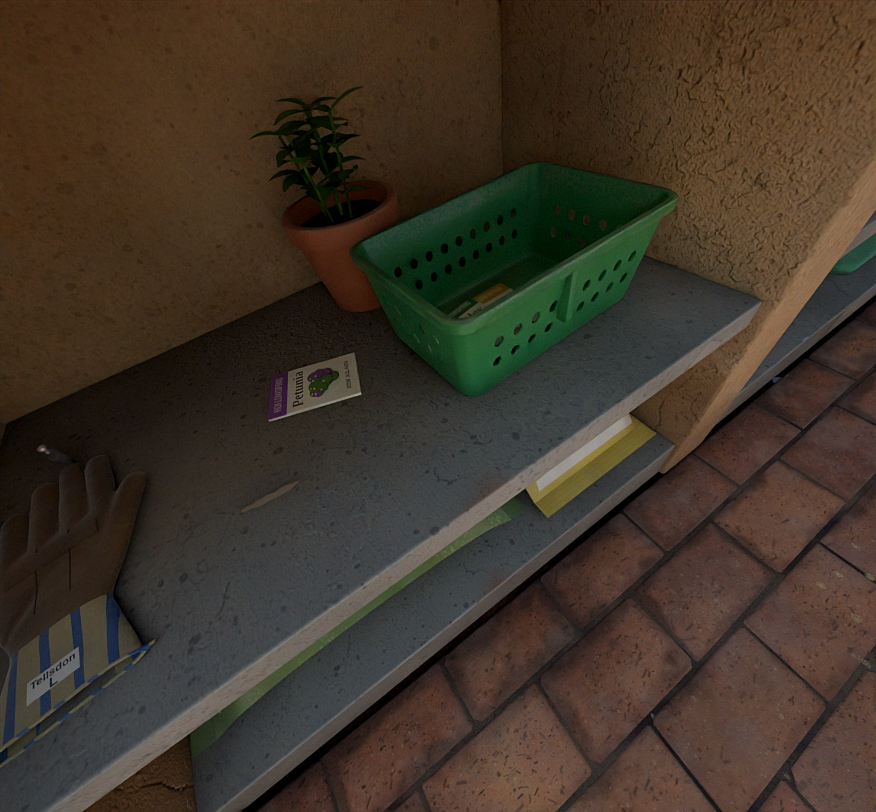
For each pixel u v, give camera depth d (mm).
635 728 490
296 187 502
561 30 452
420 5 458
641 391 366
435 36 485
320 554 300
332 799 490
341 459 359
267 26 397
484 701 531
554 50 472
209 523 335
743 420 757
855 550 581
